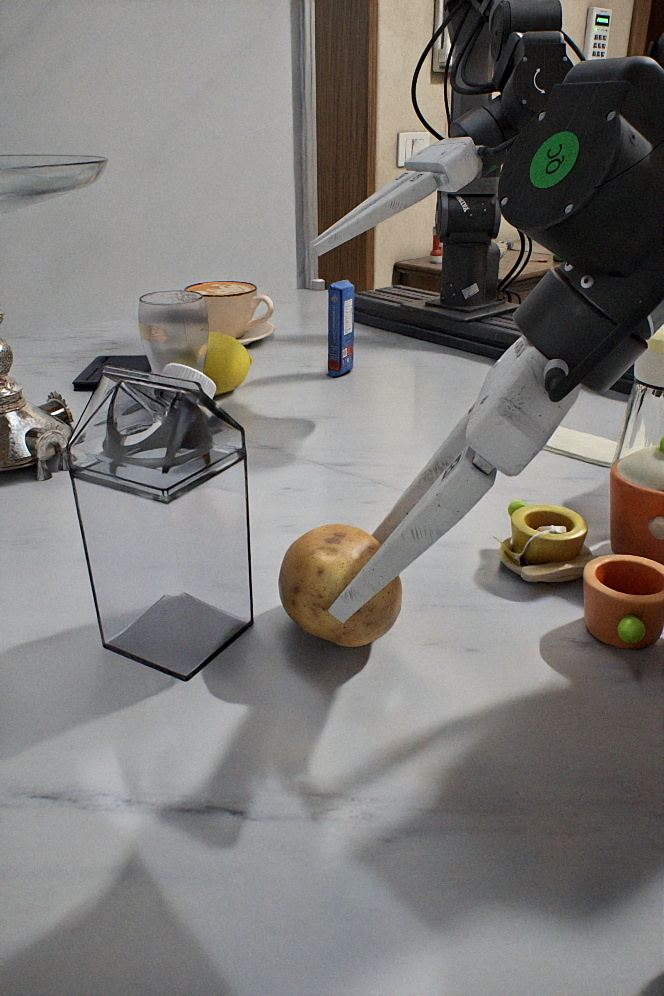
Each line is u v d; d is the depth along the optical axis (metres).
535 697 0.442
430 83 2.025
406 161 0.837
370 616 0.451
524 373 0.360
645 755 0.401
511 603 0.527
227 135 1.293
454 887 0.334
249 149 1.327
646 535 0.542
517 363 0.368
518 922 0.319
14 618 0.517
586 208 0.302
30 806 0.375
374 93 1.913
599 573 0.495
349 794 0.380
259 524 0.632
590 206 0.302
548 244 0.328
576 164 0.306
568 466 0.730
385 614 0.455
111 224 1.220
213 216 1.327
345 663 0.471
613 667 0.465
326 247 0.789
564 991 0.294
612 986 0.295
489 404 0.358
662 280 0.310
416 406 0.884
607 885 0.334
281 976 0.300
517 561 0.552
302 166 1.403
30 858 0.349
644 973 0.300
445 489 0.364
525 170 0.327
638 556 0.554
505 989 0.295
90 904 0.328
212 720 0.427
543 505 0.577
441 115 2.088
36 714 0.433
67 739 0.415
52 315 1.209
